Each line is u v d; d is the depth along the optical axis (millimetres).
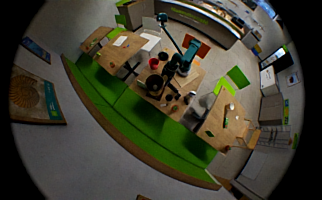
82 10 574
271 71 942
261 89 1461
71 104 457
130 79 1665
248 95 1534
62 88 459
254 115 1414
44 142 90
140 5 1254
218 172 1210
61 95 395
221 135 732
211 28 1524
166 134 1026
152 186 326
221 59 1736
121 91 1142
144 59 1745
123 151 520
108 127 585
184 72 806
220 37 1569
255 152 987
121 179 271
